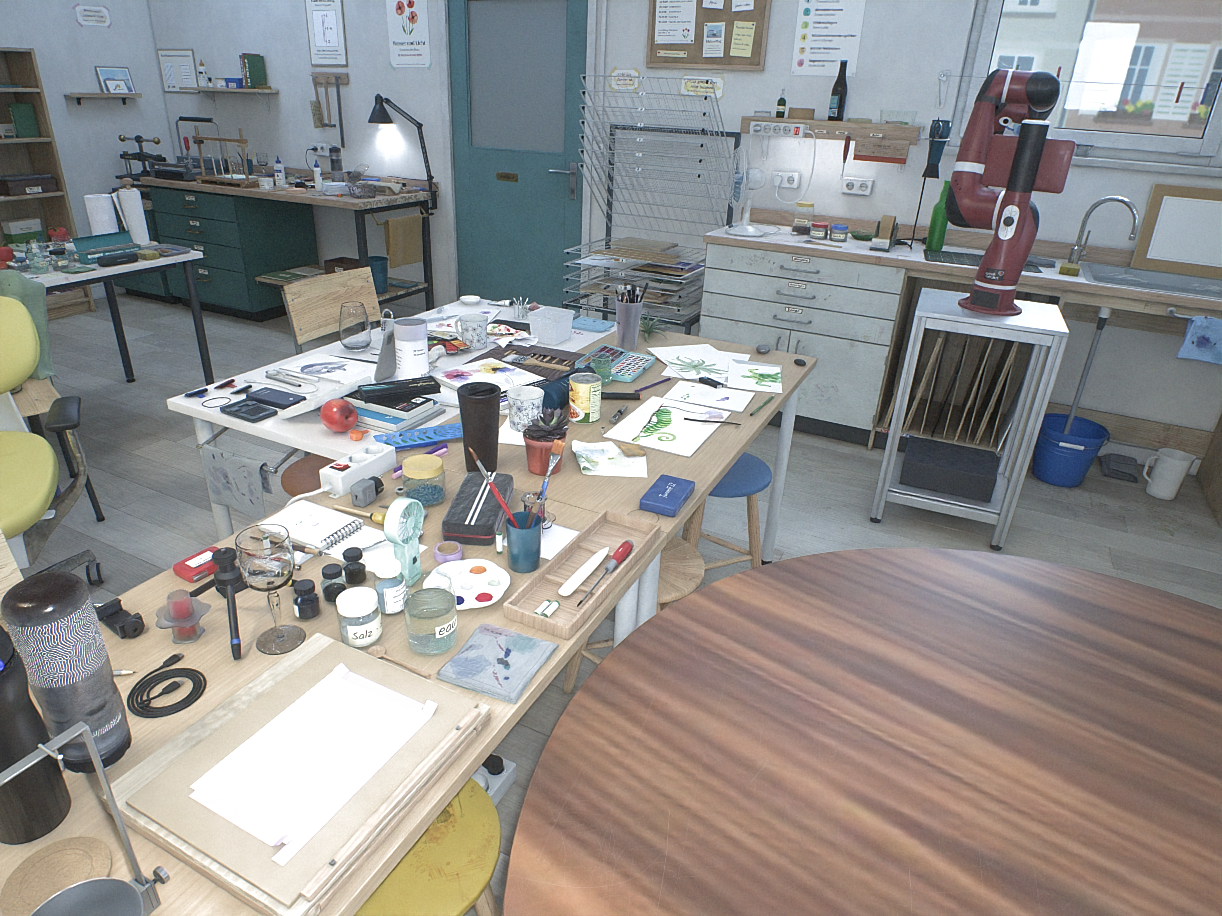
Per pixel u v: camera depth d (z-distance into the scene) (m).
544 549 1.302
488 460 1.530
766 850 0.774
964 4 3.185
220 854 0.729
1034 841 0.792
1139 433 3.465
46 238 4.991
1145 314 3.282
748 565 2.632
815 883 0.742
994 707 0.972
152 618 1.095
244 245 4.754
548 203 4.428
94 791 0.824
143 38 5.261
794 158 3.728
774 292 3.452
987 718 0.954
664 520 1.411
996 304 2.576
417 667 1.028
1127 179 3.159
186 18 5.123
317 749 0.851
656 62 3.841
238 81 4.947
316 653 1.004
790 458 3.432
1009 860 0.771
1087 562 2.733
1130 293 2.828
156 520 2.737
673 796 0.830
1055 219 3.331
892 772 0.871
